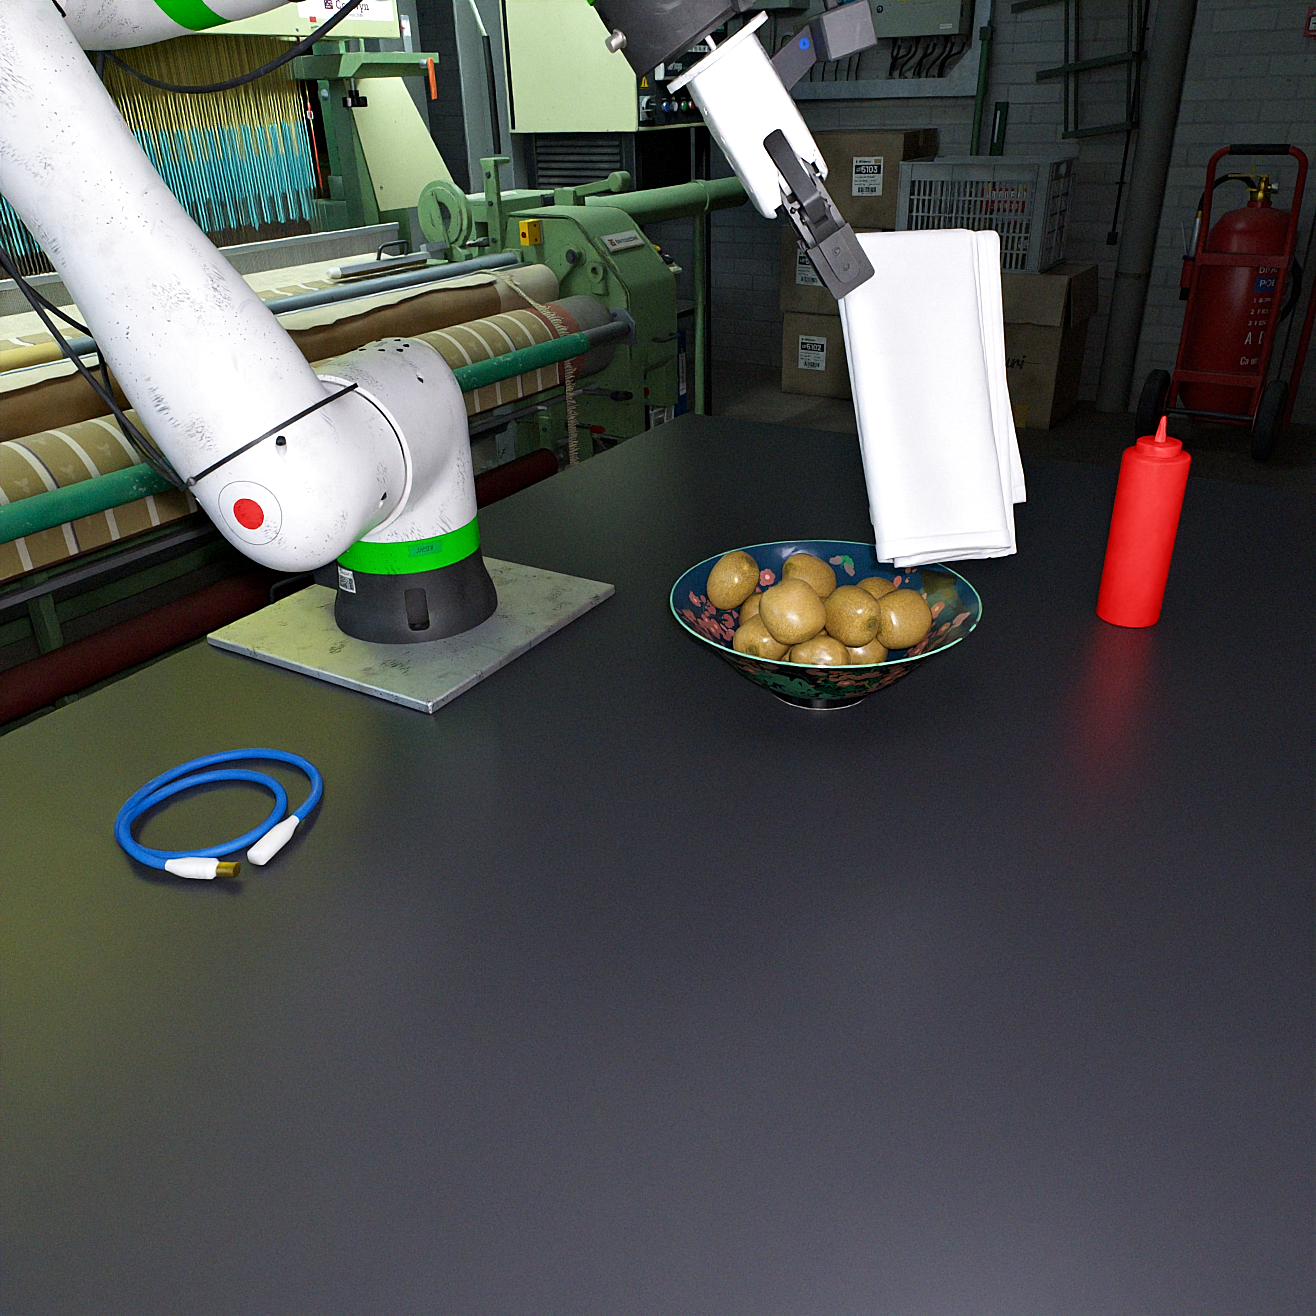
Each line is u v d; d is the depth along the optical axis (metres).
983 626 1.033
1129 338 4.662
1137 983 0.622
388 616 1.005
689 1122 0.547
